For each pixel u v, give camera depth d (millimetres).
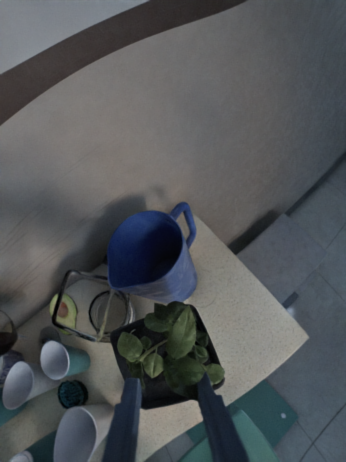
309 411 697
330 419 673
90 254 452
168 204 496
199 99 345
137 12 193
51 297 463
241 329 352
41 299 445
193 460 268
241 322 359
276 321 343
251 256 797
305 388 745
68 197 330
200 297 400
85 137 281
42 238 347
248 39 295
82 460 233
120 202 407
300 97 502
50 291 448
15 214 283
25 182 265
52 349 340
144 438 279
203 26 244
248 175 621
